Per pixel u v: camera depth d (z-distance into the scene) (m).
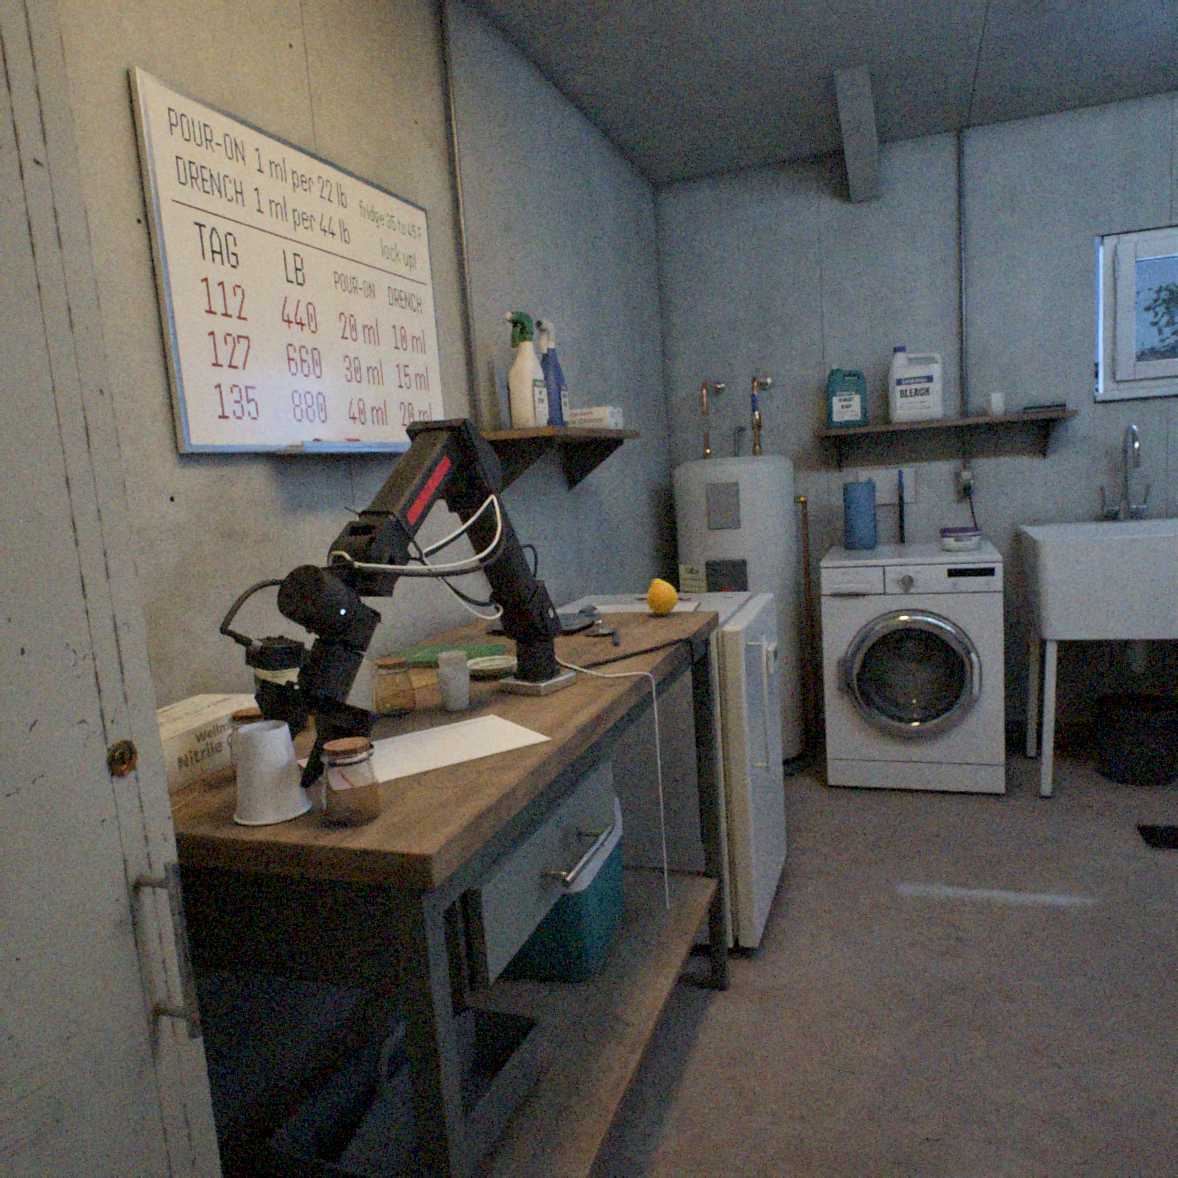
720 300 3.827
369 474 1.788
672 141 3.338
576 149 2.955
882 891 2.573
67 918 0.723
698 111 3.070
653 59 2.652
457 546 2.126
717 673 2.169
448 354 2.105
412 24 1.984
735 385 3.860
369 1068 1.416
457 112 2.174
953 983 2.109
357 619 0.984
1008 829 2.921
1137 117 3.251
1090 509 3.489
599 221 3.160
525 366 2.209
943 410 3.493
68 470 0.733
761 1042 1.947
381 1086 1.246
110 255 1.219
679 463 3.991
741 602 2.485
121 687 0.777
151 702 0.807
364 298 1.756
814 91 2.973
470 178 2.231
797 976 2.184
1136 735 3.171
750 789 2.191
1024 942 2.259
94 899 0.747
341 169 1.695
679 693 2.206
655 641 1.748
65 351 0.733
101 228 1.206
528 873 1.060
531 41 2.488
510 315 2.165
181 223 1.317
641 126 3.168
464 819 0.904
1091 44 2.768
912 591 3.174
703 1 2.339
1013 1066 1.815
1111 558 2.941
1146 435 3.390
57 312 0.727
